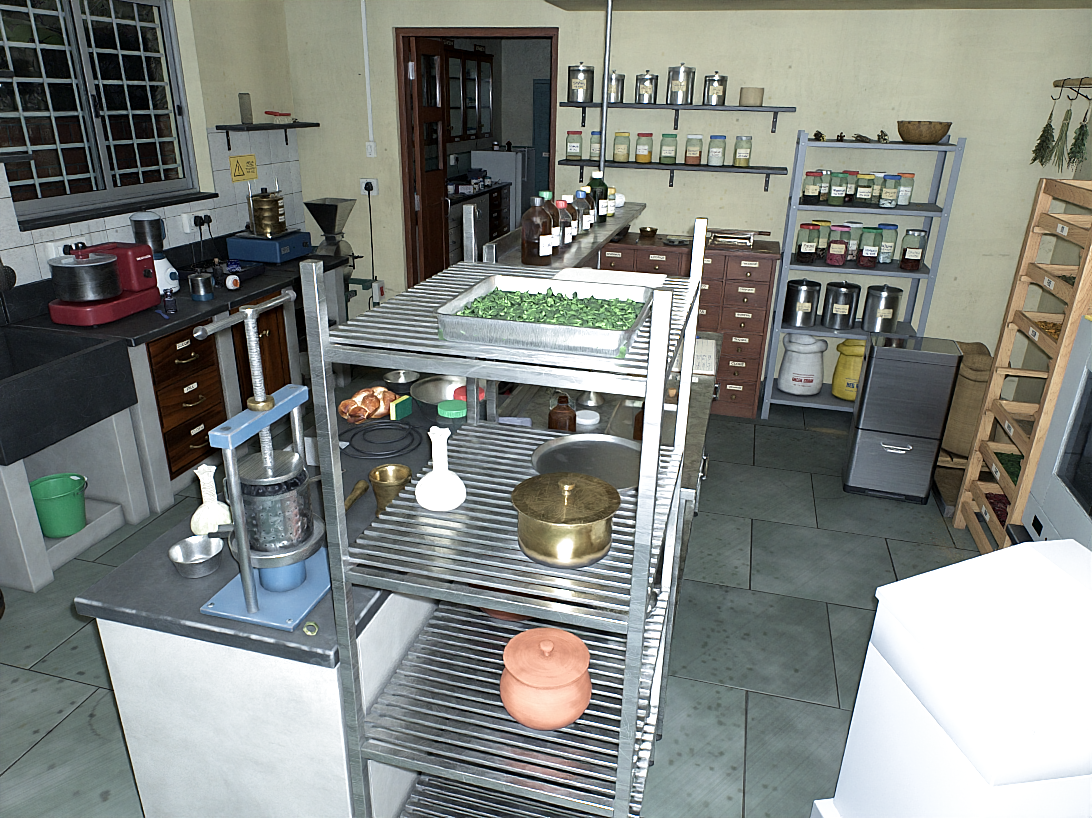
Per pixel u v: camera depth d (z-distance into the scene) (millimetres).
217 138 4355
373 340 1168
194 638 1454
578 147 4496
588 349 1112
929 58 4022
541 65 8739
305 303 1134
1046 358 4107
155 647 1500
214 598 1493
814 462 4022
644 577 1154
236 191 4569
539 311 1240
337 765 1486
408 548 1368
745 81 4286
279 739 1503
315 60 4879
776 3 3834
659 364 1026
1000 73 3965
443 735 1485
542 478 1409
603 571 1313
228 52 4363
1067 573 1456
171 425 3438
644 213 4692
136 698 1574
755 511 3530
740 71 4274
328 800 1532
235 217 4588
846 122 4229
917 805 1483
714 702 2405
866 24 4040
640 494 1105
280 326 4134
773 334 4355
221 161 4410
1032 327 2830
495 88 8739
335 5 4721
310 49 4862
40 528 2838
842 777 1756
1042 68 3912
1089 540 2219
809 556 3189
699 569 3086
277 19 4758
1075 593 1411
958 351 3387
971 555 3220
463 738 1479
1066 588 1427
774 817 2025
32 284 3304
